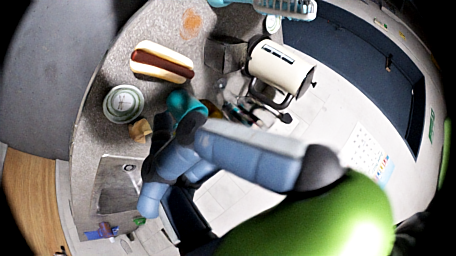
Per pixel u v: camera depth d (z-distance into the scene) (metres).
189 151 0.055
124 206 0.546
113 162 0.307
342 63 0.674
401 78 0.343
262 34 0.370
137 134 0.280
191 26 0.232
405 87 0.316
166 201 0.057
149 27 0.179
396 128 0.286
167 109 0.328
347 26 0.634
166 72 0.242
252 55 0.375
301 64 0.308
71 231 0.305
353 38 0.631
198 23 0.236
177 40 0.238
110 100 0.207
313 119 0.538
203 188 0.682
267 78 0.388
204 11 0.221
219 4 0.205
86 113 0.182
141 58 0.178
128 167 0.587
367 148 0.380
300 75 0.309
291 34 0.905
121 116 0.247
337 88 0.512
